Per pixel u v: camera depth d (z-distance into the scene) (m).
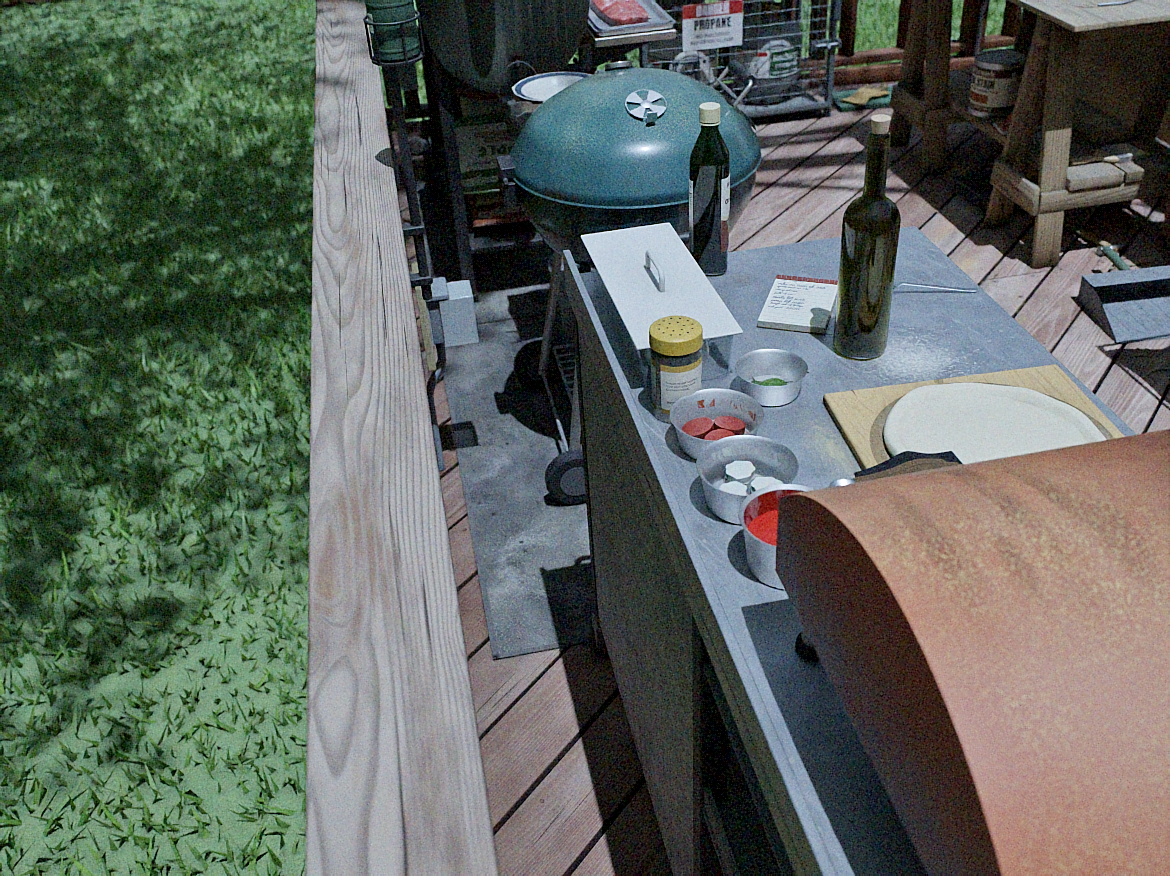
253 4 9.525
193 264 5.474
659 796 1.804
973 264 3.695
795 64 4.840
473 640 2.416
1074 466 0.940
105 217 5.890
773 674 1.123
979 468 0.974
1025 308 3.440
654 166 2.349
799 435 1.456
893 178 4.310
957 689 0.748
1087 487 0.898
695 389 1.470
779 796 0.987
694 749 1.407
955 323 1.666
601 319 1.739
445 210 4.300
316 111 2.233
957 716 0.738
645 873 1.932
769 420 1.488
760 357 1.560
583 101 2.443
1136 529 0.843
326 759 0.905
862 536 0.861
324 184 1.914
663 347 1.428
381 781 0.884
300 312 4.868
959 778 0.740
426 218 4.249
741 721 1.089
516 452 2.968
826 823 0.979
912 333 1.650
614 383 1.530
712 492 1.304
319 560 1.108
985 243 3.815
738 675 1.070
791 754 1.042
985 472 0.956
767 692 1.105
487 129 3.820
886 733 0.863
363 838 0.842
